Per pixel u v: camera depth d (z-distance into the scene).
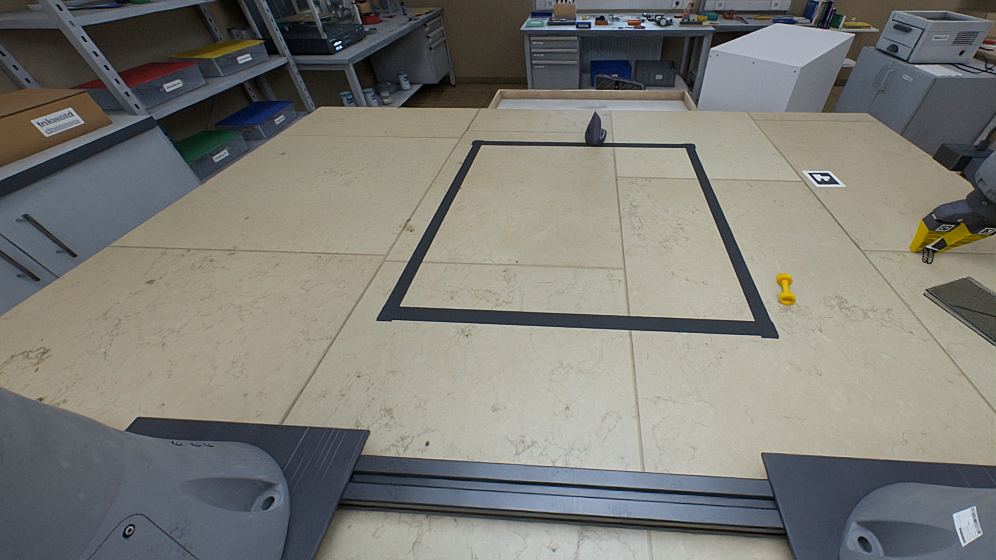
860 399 0.476
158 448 0.293
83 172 1.134
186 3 1.577
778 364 0.515
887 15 3.520
